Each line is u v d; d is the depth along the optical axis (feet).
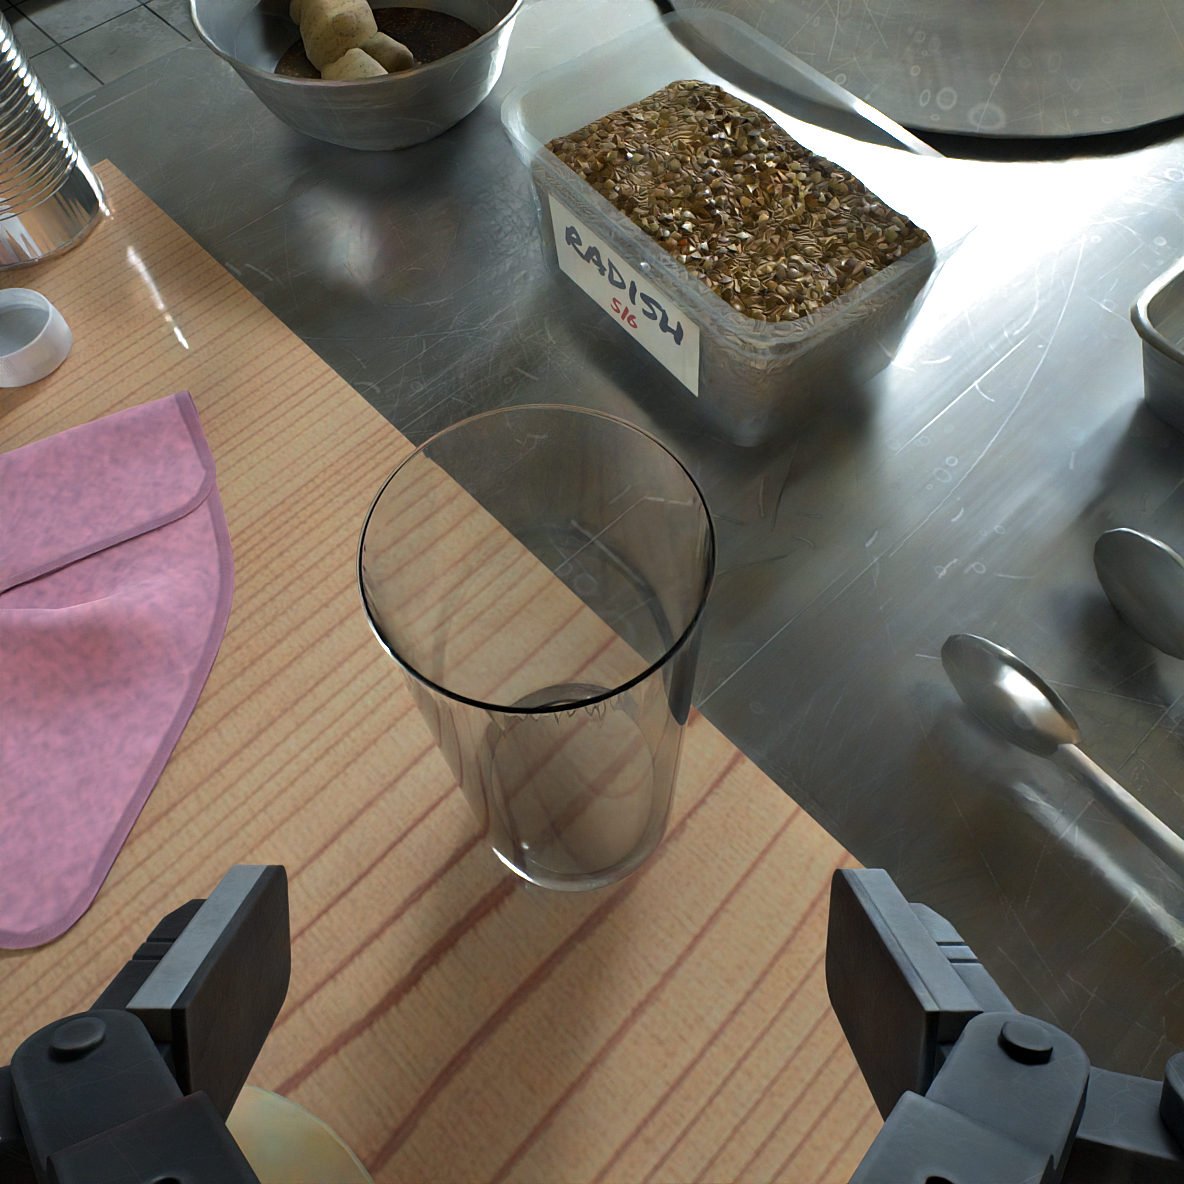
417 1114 0.833
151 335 1.293
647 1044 0.854
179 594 1.075
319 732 1.008
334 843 0.950
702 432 1.195
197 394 1.240
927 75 1.431
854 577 1.087
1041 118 1.417
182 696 1.028
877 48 1.447
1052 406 1.196
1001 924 0.902
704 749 0.985
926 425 1.188
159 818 0.969
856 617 1.063
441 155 1.469
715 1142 0.816
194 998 0.346
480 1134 0.824
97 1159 0.244
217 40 1.378
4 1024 0.880
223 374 1.255
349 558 1.111
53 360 1.255
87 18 6.415
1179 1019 0.858
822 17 1.475
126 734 1.009
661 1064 0.846
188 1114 0.260
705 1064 0.845
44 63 6.182
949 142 1.445
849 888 0.438
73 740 1.008
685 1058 0.847
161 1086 0.294
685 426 1.200
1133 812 0.874
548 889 0.922
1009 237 1.343
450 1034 0.863
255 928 0.413
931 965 0.373
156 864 0.946
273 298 1.333
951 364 1.234
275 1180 0.719
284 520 1.140
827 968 0.472
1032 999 0.870
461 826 0.954
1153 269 1.304
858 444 1.178
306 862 0.942
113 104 1.559
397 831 0.954
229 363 1.264
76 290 1.340
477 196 1.421
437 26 1.554
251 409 1.225
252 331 1.291
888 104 1.446
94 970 0.900
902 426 1.189
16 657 1.016
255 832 0.958
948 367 1.232
